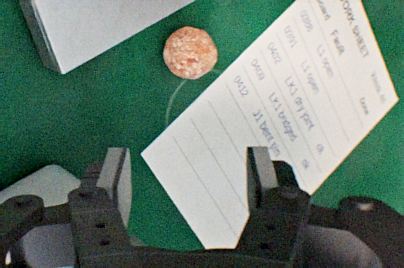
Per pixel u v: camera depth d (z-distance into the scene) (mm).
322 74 494
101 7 360
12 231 174
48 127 390
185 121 440
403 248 150
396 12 518
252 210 163
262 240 148
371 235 158
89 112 402
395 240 153
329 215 178
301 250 161
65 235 187
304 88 488
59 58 355
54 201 351
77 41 358
